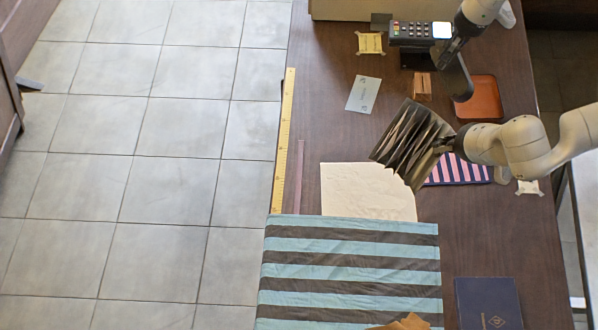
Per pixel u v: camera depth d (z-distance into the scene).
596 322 1.942
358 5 2.548
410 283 1.976
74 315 3.031
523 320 1.912
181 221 3.304
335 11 2.567
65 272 3.152
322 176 2.193
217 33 4.039
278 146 2.263
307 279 1.985
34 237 3.258
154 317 3.024
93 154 3.539
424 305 1.937
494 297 1.897
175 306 3.053
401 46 2.409
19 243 3.240
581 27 4.015
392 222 2.093
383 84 2.417
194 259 3.187
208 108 3.710
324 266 2.009
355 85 2.413
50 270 3.158
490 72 2.448
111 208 3.349
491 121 2.303
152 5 4.179
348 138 2.281
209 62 3.905
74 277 3.137
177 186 3.420
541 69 3.862
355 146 2.262
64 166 3.494
